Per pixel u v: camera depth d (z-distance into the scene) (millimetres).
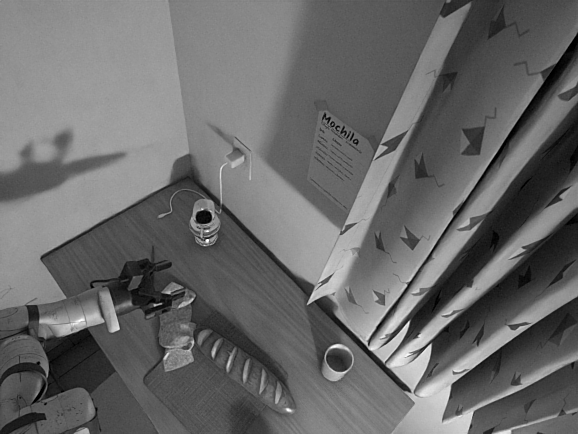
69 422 523
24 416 514
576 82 314
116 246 1286
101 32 944
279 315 1203
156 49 1074
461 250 527
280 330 1176
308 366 1123
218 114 1125
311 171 932
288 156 974
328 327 1195
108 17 933
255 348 1136
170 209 1389
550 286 430
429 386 710
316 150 877
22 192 1065
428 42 401
